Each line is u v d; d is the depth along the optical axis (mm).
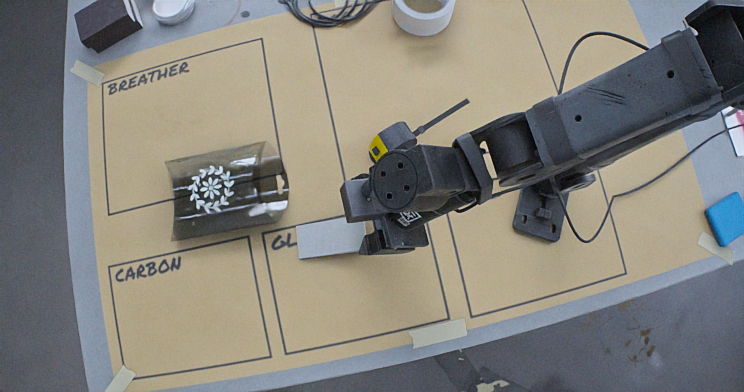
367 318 633
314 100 694
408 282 642
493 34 714
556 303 633
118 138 688
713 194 662
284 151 679
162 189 671
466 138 454
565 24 718
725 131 678
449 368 1476
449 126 684
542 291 637
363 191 485
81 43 725
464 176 450
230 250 652
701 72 296
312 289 641
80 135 691
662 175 663
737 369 1445
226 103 695
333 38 714
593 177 527
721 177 667
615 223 654
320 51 710
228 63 709
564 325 1496
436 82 698
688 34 298
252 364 622
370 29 717
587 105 374
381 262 648
